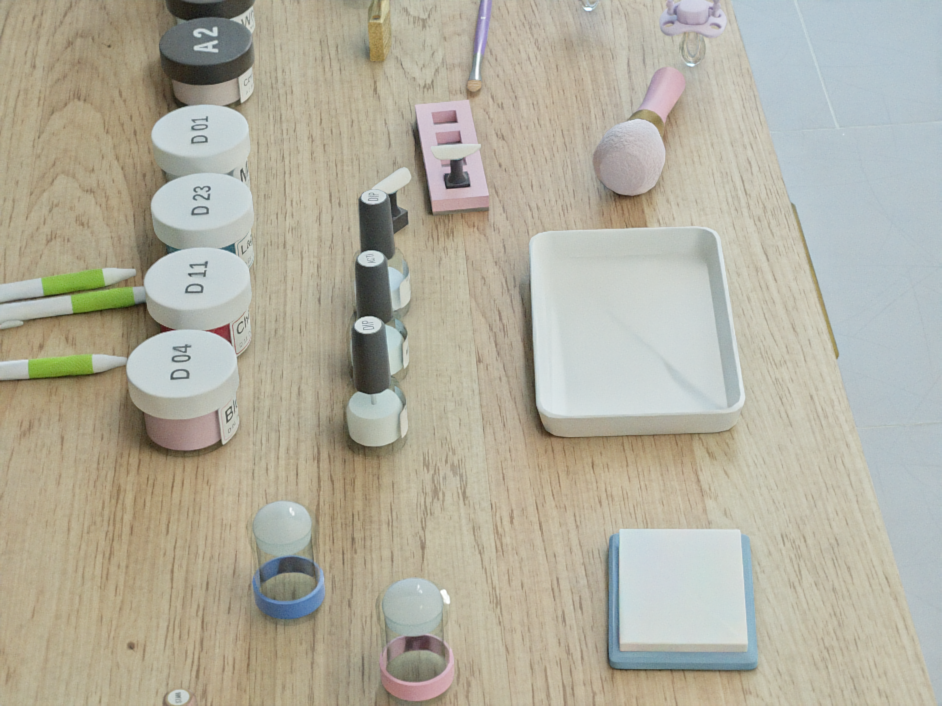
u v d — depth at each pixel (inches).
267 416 51.18
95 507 49.06
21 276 55.47
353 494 49.11
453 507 48.70
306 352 52.88
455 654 45.42
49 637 46.14
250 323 53.77
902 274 117.20
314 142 59.52
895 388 110.32
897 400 109.64
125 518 48.76
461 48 62.83
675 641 44.73
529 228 56.32
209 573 47.40
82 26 64.37
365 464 49.84
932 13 136.65
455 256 55.53
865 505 48.34
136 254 56.01
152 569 47.54
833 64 132.68
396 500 48.92
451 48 62.85
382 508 48.74
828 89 130.67
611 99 60.64
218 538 48.20
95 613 46.61
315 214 57.06
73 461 50.22
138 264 55.69
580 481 49.20
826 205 122.02
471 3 64.66
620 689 44.57
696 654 44.77
